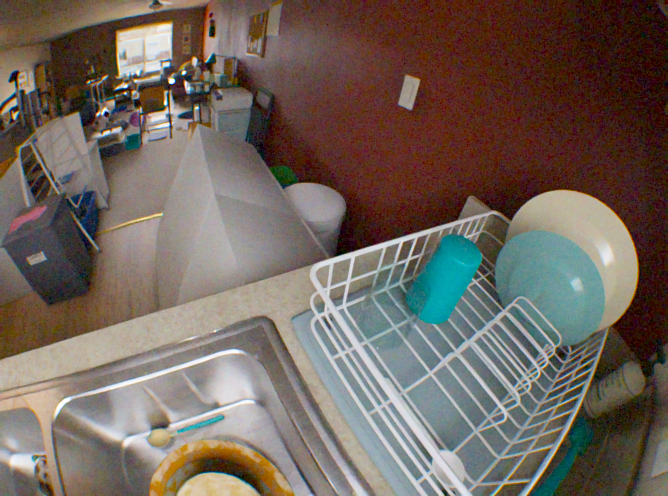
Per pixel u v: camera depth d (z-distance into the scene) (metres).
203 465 0.314
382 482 0.238
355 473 0.240
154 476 0.269
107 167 2.230
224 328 0.345
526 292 0.352
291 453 0.379
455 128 0.704
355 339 0.236
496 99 0.562
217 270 0.613
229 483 0.294
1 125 1.033
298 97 1.471
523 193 0.589
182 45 5.396
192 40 5.458
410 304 0.400
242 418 0.409
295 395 0.301
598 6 0.221
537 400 0.305
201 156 0.919
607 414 0.302
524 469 0.247
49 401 0.177
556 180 0.501
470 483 0.236
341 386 0.320
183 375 0.303
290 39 1.361
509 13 0.414
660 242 0.302
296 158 1.712
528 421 0.279
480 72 0.566
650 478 0.101
